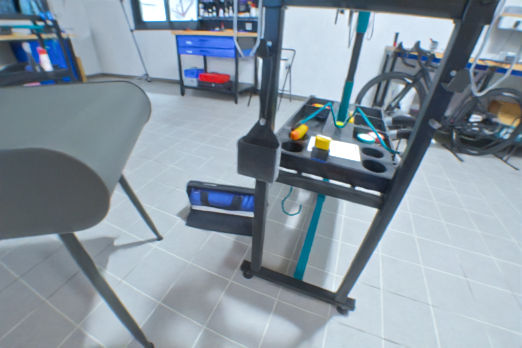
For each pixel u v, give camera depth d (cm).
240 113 270.3
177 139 202.2
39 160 28.7
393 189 49.9
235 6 32.5
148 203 128.4
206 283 89.9
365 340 73.6
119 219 116.0
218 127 229.9
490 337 73.7
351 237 115.0
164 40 367.3
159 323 75.1
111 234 107.1
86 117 39.9
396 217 129.2
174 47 367.4
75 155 30.9
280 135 70.3
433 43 196.7
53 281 83.6
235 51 262.7
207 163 169.5
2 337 65.3
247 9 289.7
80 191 32.9
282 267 98.6
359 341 73.3
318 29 277.5
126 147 46.4
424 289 90.3
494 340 72.8
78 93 53.4
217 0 296.4
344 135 73.9
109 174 36.5
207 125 233.3
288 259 102.3
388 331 76.1
